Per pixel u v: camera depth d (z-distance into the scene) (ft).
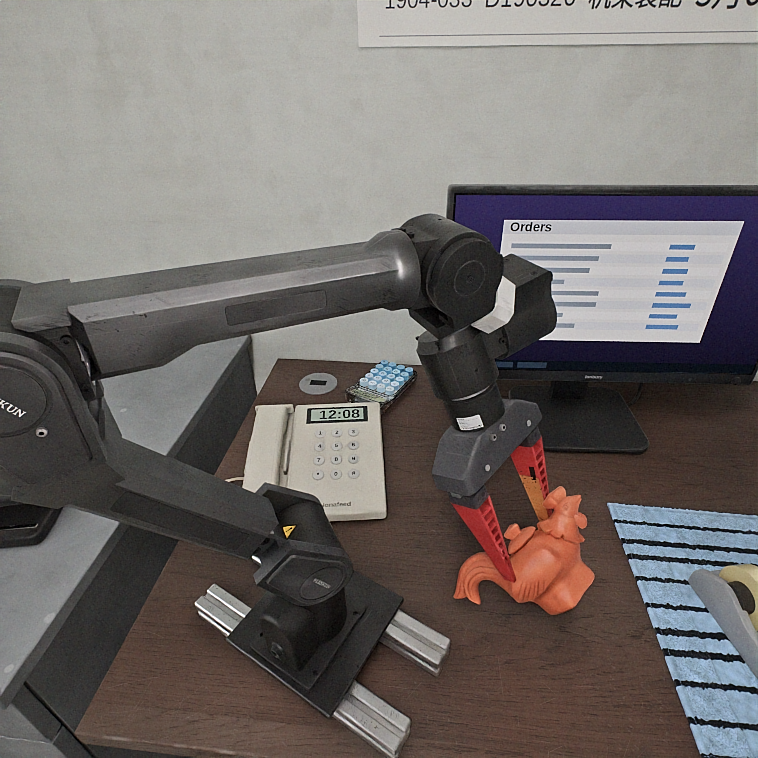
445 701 1.584
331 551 1.347
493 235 2.154
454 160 2.557
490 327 1.213
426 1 2.184
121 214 2.916
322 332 3.246
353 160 2.608
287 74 2.410
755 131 2.347
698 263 2.173
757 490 2.333
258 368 3.473
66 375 0.769
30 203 2.935
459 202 2.090
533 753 1.465
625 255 2.171
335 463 2.325
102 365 0.839
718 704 1.559
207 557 2.046
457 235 1.036
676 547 2.054
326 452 2.378
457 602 1.870
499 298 1.162
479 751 1.470
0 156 2.790
